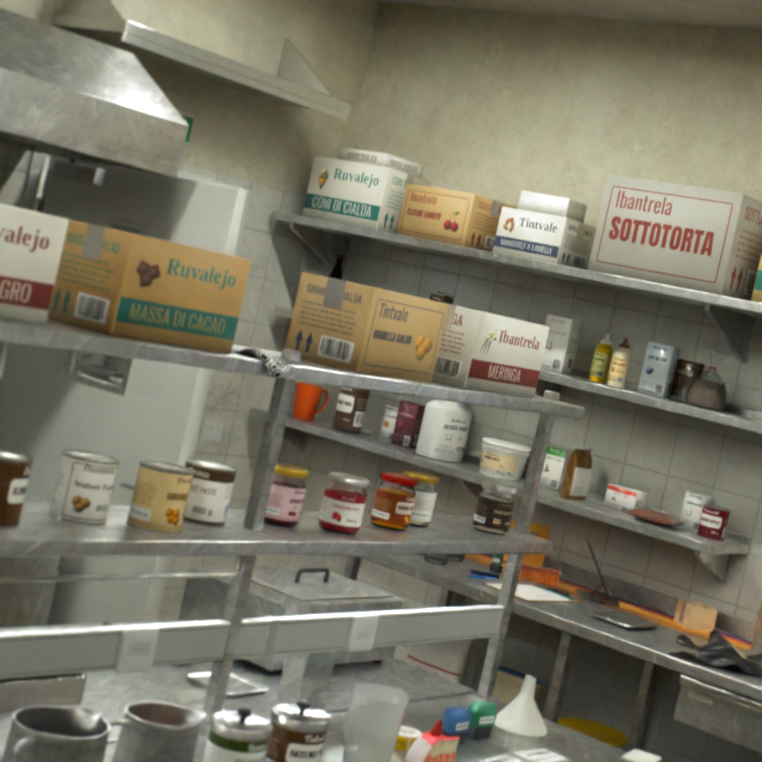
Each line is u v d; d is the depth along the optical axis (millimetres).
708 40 5904
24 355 5521
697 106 5897
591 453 5967
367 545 3175
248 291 6533
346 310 3111
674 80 5968
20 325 2372
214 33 6126
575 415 3745
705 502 5575
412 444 6342
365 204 6299
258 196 6476
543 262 5682
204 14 6065
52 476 5372
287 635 3147
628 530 5835
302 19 6509
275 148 6521
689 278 5357
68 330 2477
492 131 6441
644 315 5906
